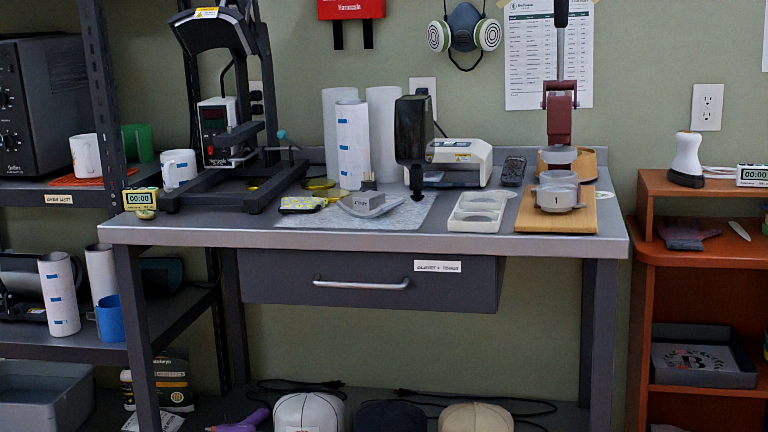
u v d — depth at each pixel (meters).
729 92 1.835
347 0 1.924
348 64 2.013
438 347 2.187
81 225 2.328
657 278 1.968
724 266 1.622
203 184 1.775
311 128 2.085
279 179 1.748
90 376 2.255
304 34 2.016
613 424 2.138
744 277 1.921
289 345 2.290
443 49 1.866
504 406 2.082
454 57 1.950
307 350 2.281
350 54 2.005
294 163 1.911
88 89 1.995
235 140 1.702
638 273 1.835
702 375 1.724
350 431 1.995
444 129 2.007
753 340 1.950
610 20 1.847
